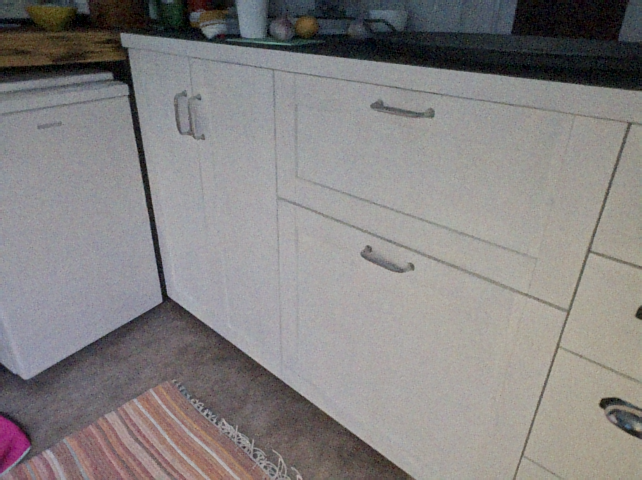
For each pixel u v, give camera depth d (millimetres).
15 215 1143
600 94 534
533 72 622
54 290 1282
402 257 835
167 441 1159
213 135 1133
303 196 966
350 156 852
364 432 1092
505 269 703
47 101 1133
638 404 631
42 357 1306
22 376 1284
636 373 620
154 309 1663
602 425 677
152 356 1443
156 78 1227
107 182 1327
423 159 748
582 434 704
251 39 1037
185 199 1335
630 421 626
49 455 1117
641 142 532
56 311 1304
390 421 1024
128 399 1285
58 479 1061
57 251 1259
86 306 1380
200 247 1351
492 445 834
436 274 795
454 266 772
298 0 1564
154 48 1150
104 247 1377
